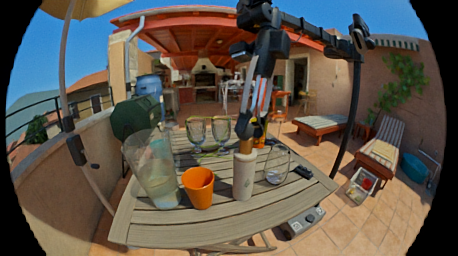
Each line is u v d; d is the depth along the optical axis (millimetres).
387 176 574
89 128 786
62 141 413
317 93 3506
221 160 503
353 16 241
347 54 385
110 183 980
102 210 695
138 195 300
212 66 5600
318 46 2474
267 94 283
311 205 262
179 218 253
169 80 5576
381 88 1397
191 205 296
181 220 248
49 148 273
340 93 2656
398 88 884
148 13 1329
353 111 477
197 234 215
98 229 500
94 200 641
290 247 573
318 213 664
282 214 255
